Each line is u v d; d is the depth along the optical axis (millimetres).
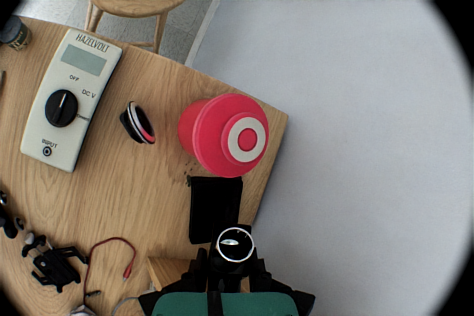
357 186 307
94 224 299
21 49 184
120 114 289
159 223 352
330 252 315
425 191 216
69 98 218
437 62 210
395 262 225
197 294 151
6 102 195
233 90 365
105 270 318
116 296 336
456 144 184
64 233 275
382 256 244
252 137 264
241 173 296
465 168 168
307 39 455
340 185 333
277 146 435
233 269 205
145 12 448
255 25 653
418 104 240
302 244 362
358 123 326
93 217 296
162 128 323
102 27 842
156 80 303
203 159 266
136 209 328
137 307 361
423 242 200
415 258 202
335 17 393
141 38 954
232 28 784
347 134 340
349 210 309
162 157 333
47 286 264
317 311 294
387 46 289
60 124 219
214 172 277
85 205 287
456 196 174
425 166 222
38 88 219
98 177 291
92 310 314
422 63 233
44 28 198
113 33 879
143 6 440
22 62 195
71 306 291
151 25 958
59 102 209
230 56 734
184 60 1088
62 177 263
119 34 895
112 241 317
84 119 240
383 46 296
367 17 325
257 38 625
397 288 207
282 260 385
